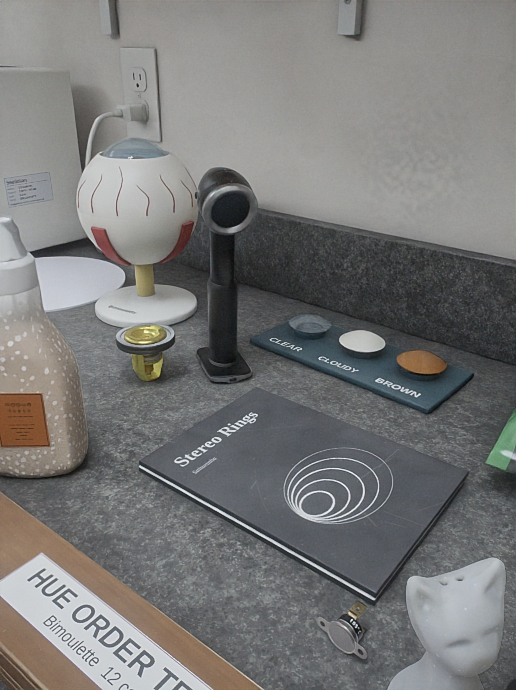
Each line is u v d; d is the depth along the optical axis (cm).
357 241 67.7
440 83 58.3
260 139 74.0
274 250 75.9
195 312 72.6
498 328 60.6
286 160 72.6
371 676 30.9
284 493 41.8
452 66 57.1
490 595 22.5
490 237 60.1
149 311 69.4
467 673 22.0
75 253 92.7
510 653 32.2
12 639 29.0
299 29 65.9
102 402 54.1
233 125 76.0
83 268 85.6
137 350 54.1
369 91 63.1
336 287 71.7
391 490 42.2
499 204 58.5
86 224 64.5
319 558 36.5
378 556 36.7
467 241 61.7
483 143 57.6
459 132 58.6
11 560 33.3
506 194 57.8
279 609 34.4
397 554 36.9
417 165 62.4
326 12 63.3
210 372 57.5
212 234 53.7
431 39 57.5
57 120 86.2
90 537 39.3
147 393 55.5
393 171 64.3
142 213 61.9
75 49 90.2
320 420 50.0
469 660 21.8
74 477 44.7
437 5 56.2
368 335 61.1
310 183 71.5
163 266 87.6
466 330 62.9
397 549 37.3
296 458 45.3
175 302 71.8
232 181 49.8
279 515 39.8
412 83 60.0
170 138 83.8
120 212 61.7
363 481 43.0
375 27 60.5
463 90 57.2
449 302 63.1
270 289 78.6
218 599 35.0
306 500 41.2
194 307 71.8
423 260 63.4
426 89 59.3
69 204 91.4
